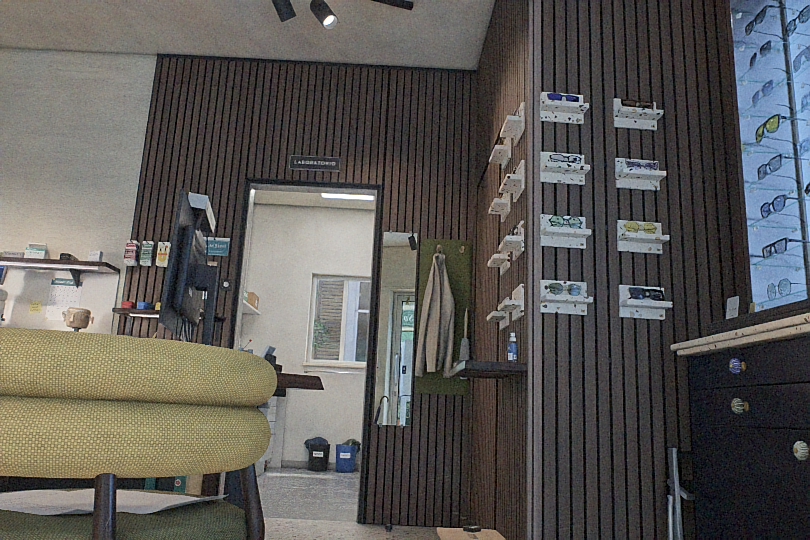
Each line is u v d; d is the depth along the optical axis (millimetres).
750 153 2173
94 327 4052
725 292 2483
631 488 2289
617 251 2478
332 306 11437
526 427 2330
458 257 4177
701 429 1995
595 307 2438
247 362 1061
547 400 2330
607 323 2413
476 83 4462
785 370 1586
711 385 1948
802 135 2168
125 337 925
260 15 3968
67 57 4467
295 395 7224
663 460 2321
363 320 11383
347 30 4083
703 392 1995
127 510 1039
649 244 2483
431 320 3944
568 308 2398
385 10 3860
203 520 1015
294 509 4246
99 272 4125
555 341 2401
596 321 2419
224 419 1007
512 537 2476
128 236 4197
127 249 4070
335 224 7671
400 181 4292
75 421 859
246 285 7485
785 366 1587
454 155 4342
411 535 3548
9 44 4426
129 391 902
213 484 1332
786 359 1584
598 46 2666
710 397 1950
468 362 2360
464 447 3926
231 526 1038
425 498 3876
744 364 1768
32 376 851
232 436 1010
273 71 4447
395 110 4426
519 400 2478
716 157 2605
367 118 4386
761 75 2249
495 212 3039
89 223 4210
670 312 2445
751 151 2170
